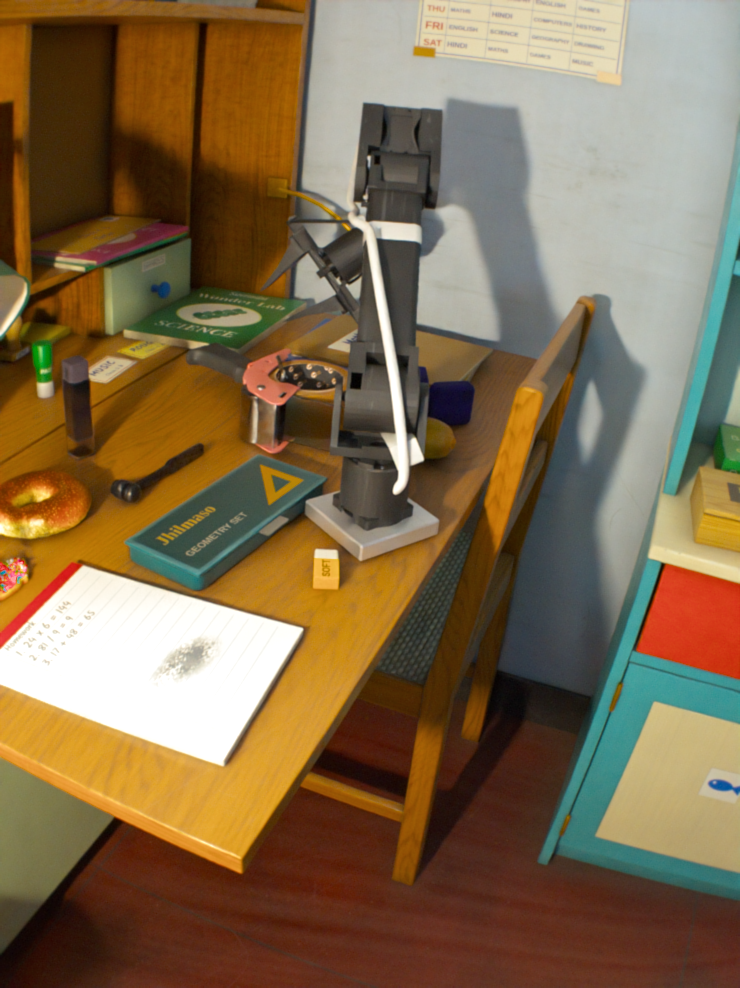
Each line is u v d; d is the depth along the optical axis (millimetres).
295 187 1251
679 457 1038
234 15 937
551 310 1234
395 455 731
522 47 1056
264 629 644
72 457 860
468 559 925
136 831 1294
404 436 720
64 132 1143
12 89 848
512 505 878
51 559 704
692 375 1012
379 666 1069
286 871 1262
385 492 742
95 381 1029
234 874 1246
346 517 771
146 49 1146
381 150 847
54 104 1099
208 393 1021
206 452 892
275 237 1288
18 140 879
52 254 1071
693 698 1048
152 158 1235
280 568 726
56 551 715
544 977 1112
